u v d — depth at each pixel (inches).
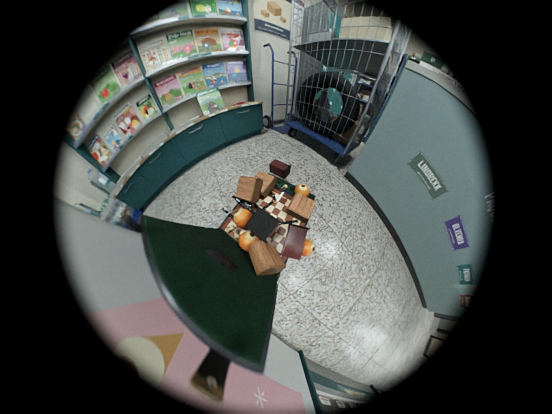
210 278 4.79
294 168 27.49
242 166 27.95
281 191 20.42
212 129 23.71
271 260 9.99
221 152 32.84
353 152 36.88
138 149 10.53
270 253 11.16
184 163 24.96
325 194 23.28
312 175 26.33
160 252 3.09
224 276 6.01
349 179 25.46
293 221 16.76
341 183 25.37
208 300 2.93
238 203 18.90
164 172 20.27
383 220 18.34
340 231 18.57
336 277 13.68
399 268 9.94
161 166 18.09
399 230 12.54
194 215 20.12
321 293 12.33
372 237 16.94
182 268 3.69
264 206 18.19
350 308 8.97
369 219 19.52
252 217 12.40
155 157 14.53
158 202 21.76
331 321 8.17
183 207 21.11
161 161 17.14
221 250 9.88
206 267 5.60
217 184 24.74
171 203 21.66
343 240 17.51
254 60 11.99
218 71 10.62
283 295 12.73
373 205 20.68
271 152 31.40
